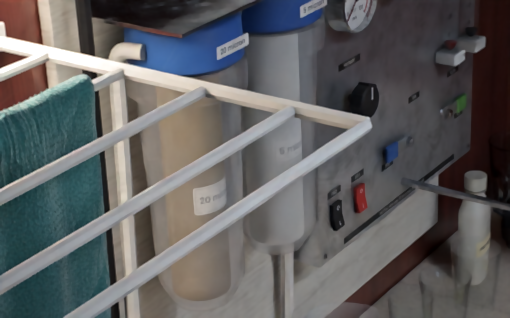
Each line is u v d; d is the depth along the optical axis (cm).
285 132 134.1
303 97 145.1
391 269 187.2
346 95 149.9
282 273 154.6
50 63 116.2
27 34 114.4
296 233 139.8
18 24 113.2
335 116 87.6
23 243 90.9
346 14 142.6
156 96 129.2
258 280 153.4
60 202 93.9
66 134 92.8
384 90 157.6
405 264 190.9
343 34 146.4
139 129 88.0
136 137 127.9
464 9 171.9
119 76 97.5
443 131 174.5
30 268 69.8
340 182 153.1
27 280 92.1
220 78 138.0
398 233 183.0
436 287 187.6
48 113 90.8
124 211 75.7
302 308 163.9
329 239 153.8
